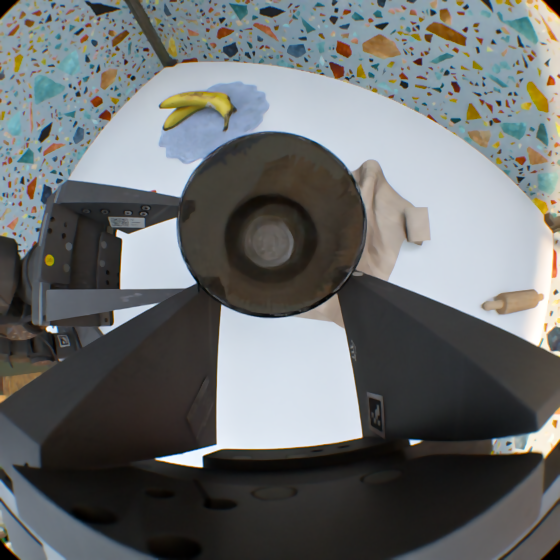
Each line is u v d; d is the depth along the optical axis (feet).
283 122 1.314
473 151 1.141
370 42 0.863
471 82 0.684
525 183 0.967
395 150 1.200
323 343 1.083
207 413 0.217
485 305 0.927
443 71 0.761
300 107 1.326
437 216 1.109
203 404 0.211
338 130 1.261
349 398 1.024
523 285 0.959
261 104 1.348
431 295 1.052
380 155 1.204
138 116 1.552
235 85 1.428
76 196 0.325
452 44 0.522
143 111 1.557
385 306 0.178
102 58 0.975
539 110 0.412
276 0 0.725
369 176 0.979
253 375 1.095
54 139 1.147
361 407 0.235
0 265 0.252
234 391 1.091
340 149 1.235
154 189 1.343
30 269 0.329
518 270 0.981
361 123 1.256
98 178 1.472
